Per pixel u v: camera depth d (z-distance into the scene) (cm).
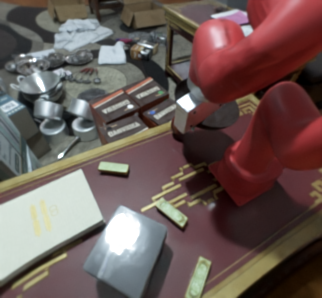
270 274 80.5
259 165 43.3
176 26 152.9
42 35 253.2
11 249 39.2
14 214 43.4
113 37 253.7
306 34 20.0
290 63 22.4
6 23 264.0
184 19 136.2
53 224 42.3
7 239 40.3
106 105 98.0
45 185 48.3
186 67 188.4
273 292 54.3
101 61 206.4
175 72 180.6
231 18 137.7
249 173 45.8
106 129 86.8
